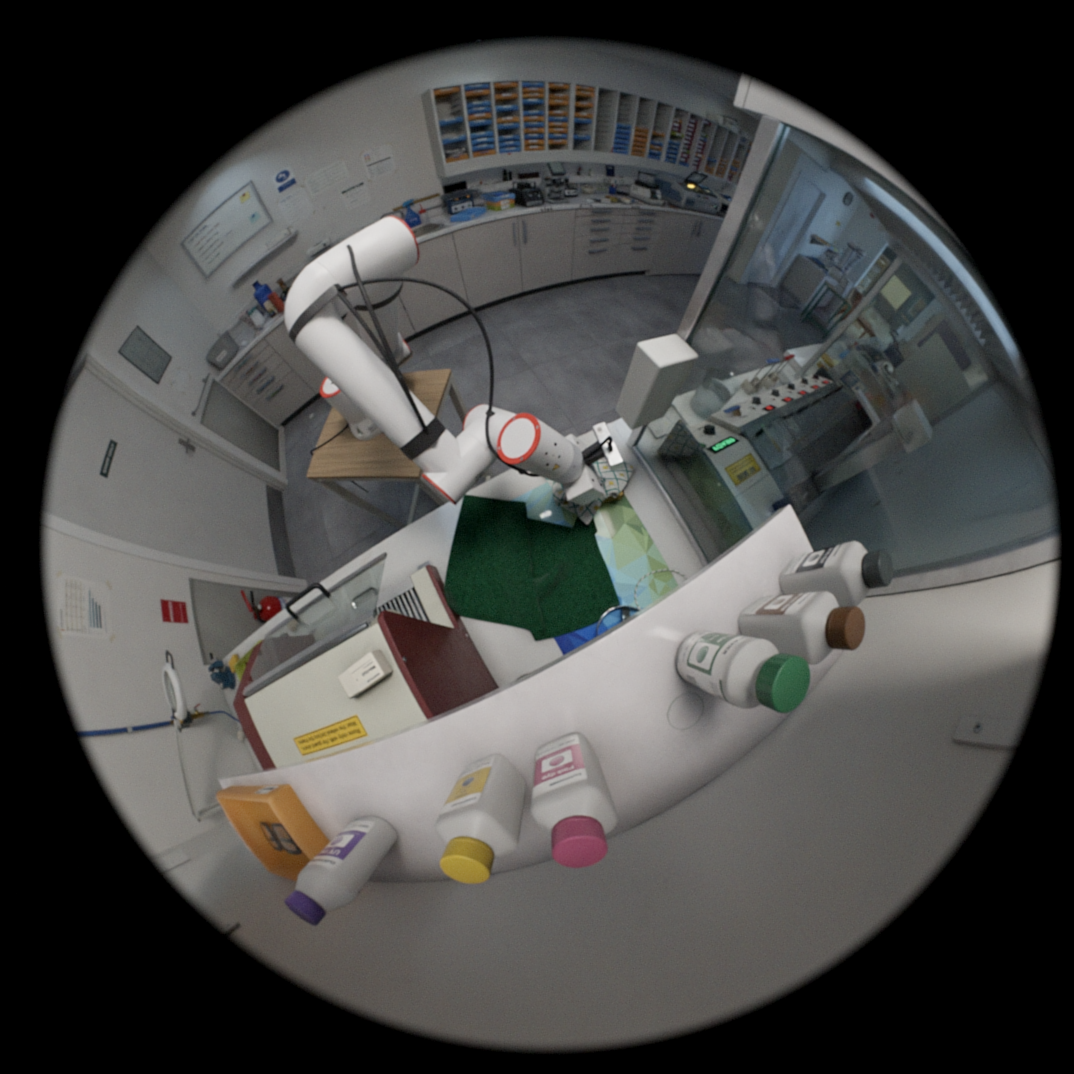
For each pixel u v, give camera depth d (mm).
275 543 1455
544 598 694
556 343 1946
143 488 394
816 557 200
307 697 320
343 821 182
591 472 553
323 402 1872
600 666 228
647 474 765
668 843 154
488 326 1994
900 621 168
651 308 2081
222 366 919
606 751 213
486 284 1749
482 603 694
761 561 245
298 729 307
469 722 217
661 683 225
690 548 727
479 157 715
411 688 332
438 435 412
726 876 88
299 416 1854
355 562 713
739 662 145
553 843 102
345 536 1646
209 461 927
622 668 228
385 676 330
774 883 57
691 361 383
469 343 1953
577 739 199
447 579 702
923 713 68
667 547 727
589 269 1949
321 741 305
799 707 213
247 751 555
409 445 399
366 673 309
